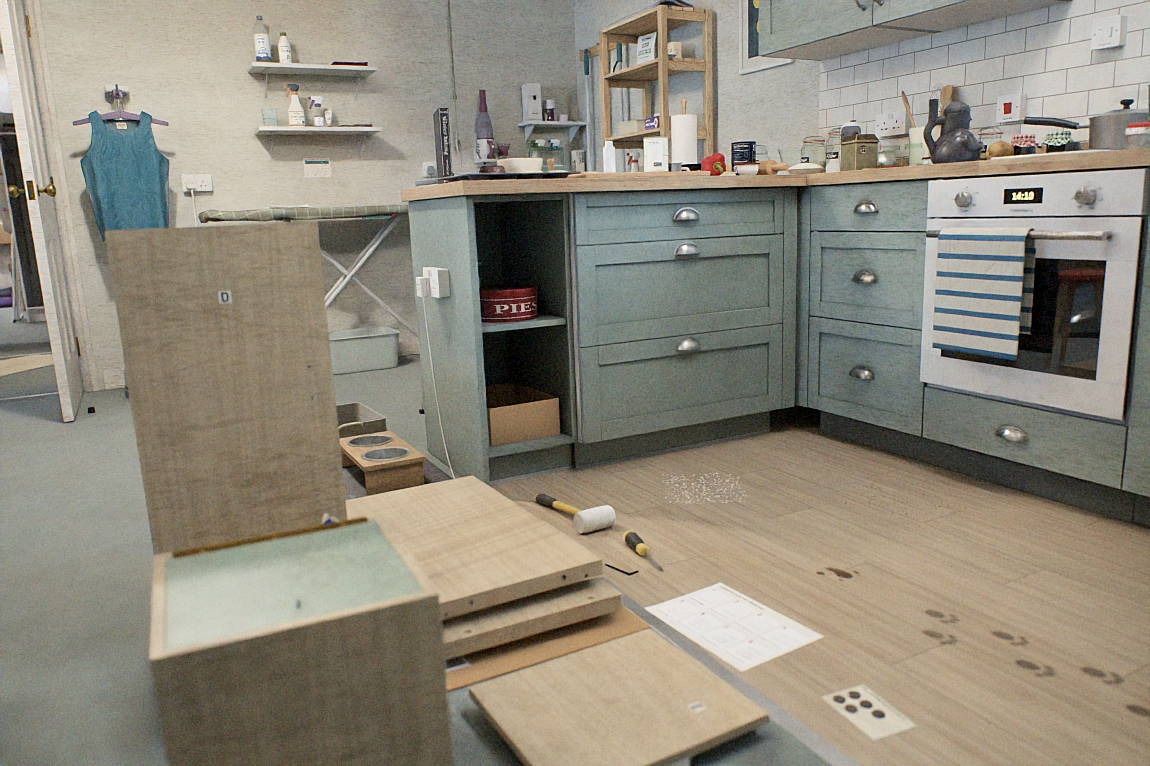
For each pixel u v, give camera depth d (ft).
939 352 7.942
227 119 14.626
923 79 10.054
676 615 5.606
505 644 5.285
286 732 3.250
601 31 14.393
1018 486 7.694
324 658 3.266
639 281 8.617
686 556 6.553
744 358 9.427
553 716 4.301
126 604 6.079
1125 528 6.722
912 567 6.185
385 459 8.313
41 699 4.865
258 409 5.403
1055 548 6.403
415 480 8.435
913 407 8.398
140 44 13.823
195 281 5.105
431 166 16.258
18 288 27.131
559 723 4.239
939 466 8.463
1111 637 5.081
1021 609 5.481
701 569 6.306
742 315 9.280
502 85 16.843
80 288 13.958
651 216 8.554
